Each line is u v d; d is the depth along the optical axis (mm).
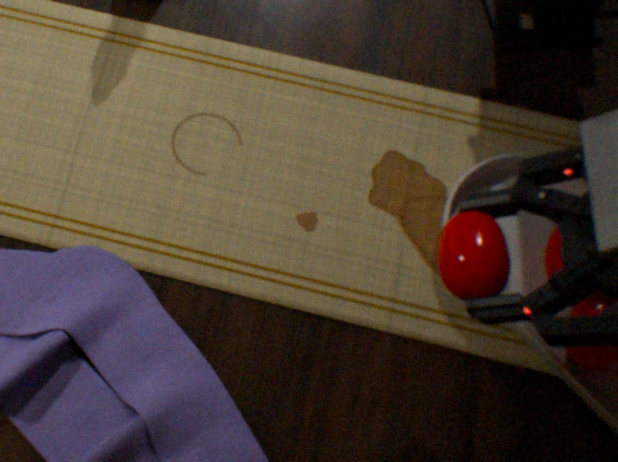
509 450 790
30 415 791
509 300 678
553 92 931
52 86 922
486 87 932
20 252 851
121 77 928
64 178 883
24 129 903
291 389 807
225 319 831
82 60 935
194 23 956
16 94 918
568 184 862
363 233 866
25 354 790
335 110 917
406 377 813
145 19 957
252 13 962
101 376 809
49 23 951
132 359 812
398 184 886
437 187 886
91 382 804
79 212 868
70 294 834
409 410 802
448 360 820
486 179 870
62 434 786
